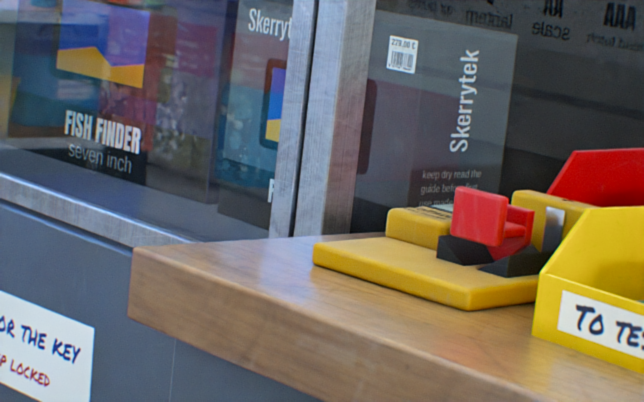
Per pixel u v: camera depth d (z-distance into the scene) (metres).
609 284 0.839
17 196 1.288
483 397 0.733
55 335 1.257
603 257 0.832
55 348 1.258
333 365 0.802
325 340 0.805
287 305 0.825
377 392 0.780
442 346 0.774
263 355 0.838
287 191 1.061
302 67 1.048
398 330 0.795
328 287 0.868
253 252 0.933
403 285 0.873
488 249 0.915
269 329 0.834
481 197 0.886
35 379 1.280
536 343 0.798
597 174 1.054
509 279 0.877
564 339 0.798
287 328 0.825
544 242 0.945
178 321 0.887
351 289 0.870
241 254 0.925
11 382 1.305
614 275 0.840
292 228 1.064
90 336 1.224
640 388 0.737
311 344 0.812
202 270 0.875
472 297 0.846
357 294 0.860
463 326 0.817
